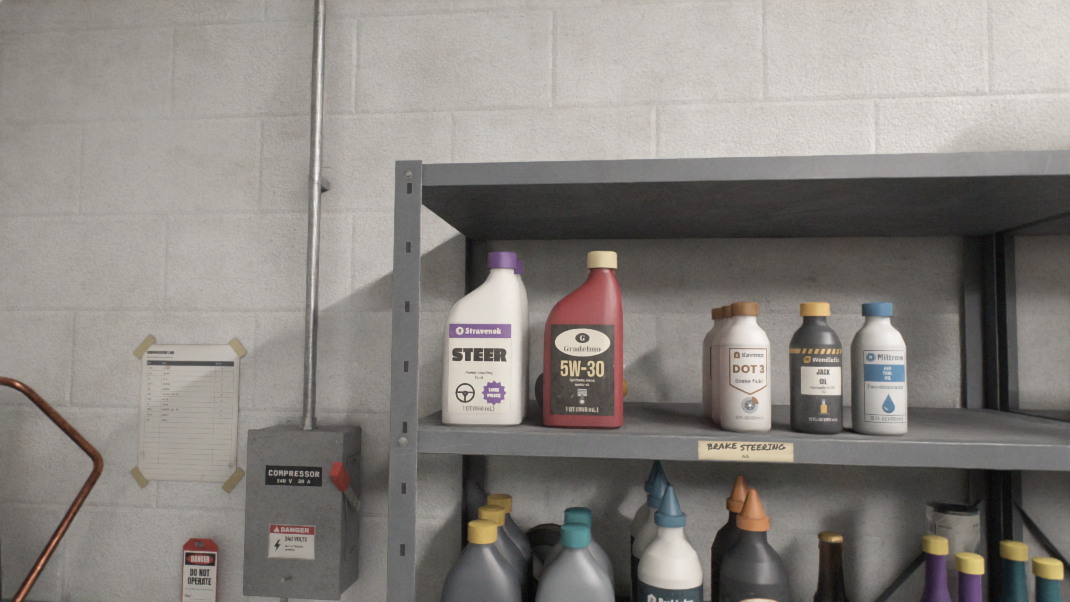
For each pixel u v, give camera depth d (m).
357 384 1.335
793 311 1.251
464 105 1.342
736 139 1.279
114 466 1.384
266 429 1.273
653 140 1.297
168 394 1.377
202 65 1.410
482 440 0.830
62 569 1.386
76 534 1.385
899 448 0.775
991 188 0.840
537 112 1.325
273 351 1.359
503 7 1.344
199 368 1.373
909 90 1.248
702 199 0.919
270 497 1.237
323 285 1.354
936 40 1.247
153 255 1.399
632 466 1.267
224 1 1.412
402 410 0.840
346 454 1.252
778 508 1.234
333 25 1.382
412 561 0.828
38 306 1.422
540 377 1.103
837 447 0.783
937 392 1.214
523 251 1.313
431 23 1.359
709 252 1.272
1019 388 1.199
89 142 1.430
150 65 1.424
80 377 1.403
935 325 1.221
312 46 1.385
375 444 1.325
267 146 1.384
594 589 0.836
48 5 1.458
